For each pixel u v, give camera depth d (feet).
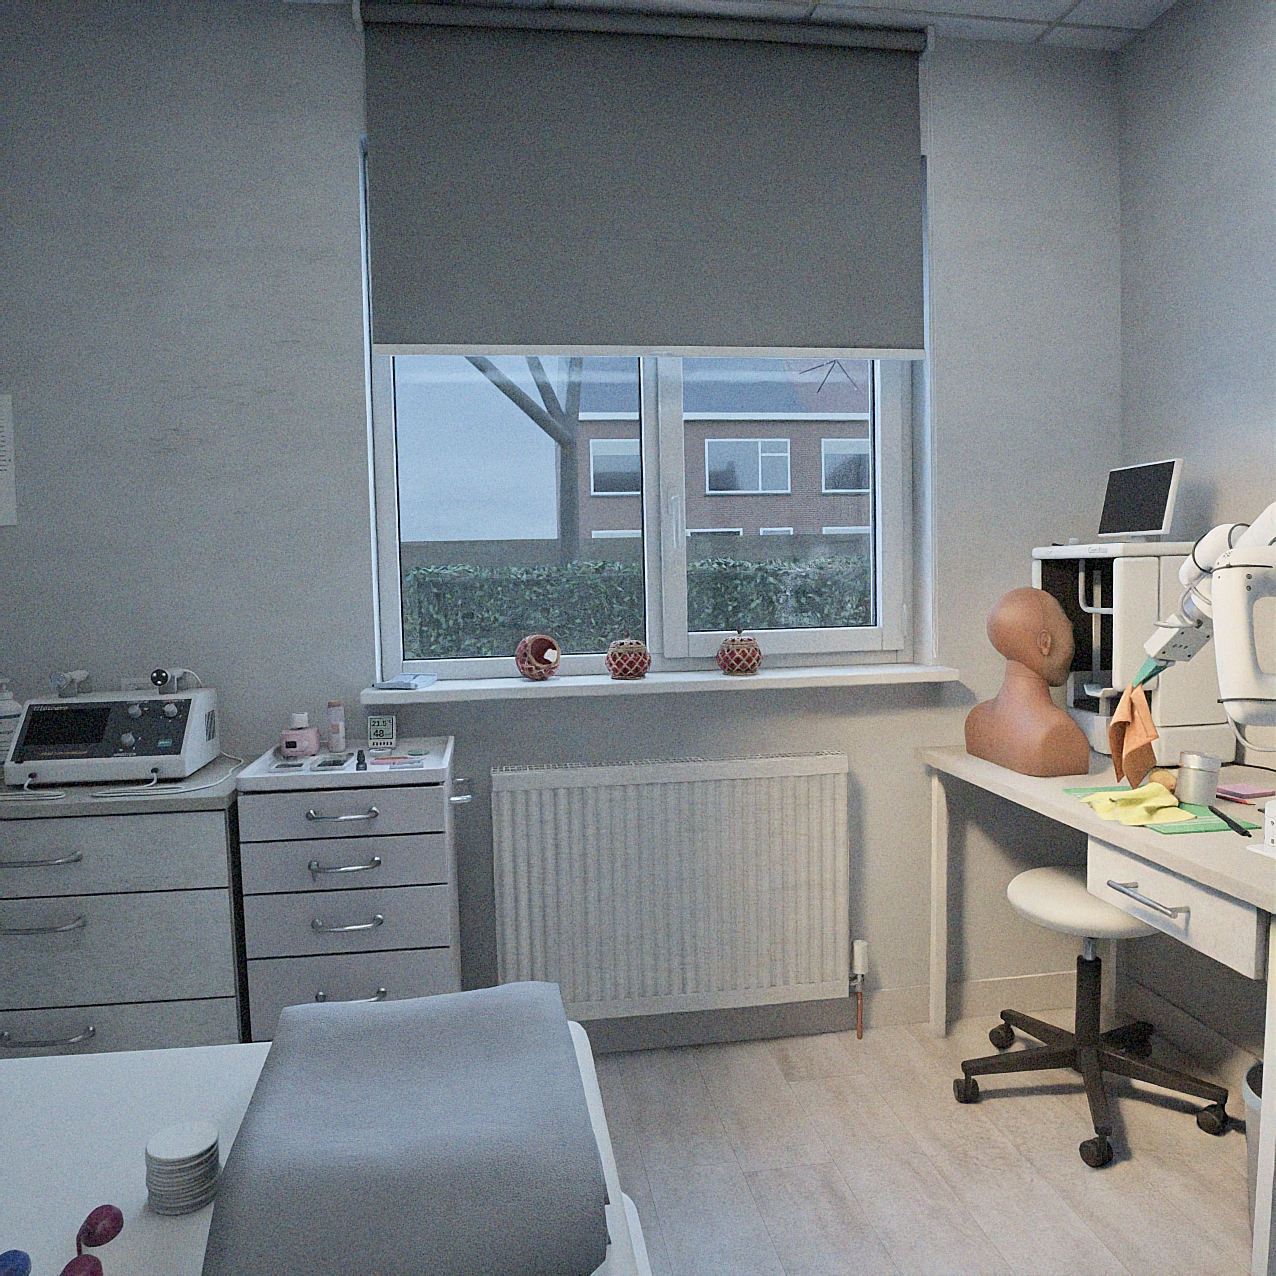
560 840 7.691
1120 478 7.700
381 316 7.518
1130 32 7.982
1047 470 8.413
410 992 6.466
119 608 7.436
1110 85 8.285
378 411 7.947
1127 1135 6.702
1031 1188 6.165
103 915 6.138
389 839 6.386
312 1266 2.148
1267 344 6.806
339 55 7.408
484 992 3.200
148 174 7.272
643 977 7.857
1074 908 6.665
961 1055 7.927
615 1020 8.138
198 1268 2.351
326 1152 2.407
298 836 6.304
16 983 6.088
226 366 7.437
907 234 8.059
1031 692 7.257
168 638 7.500
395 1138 2.473
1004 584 8.421
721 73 7.784
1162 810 5.736
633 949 7.827
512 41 7.545
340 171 7.464
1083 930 6.612
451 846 7.026
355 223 7.503
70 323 7.261
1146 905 5.156
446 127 7.509
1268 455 6.844
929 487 8.302
